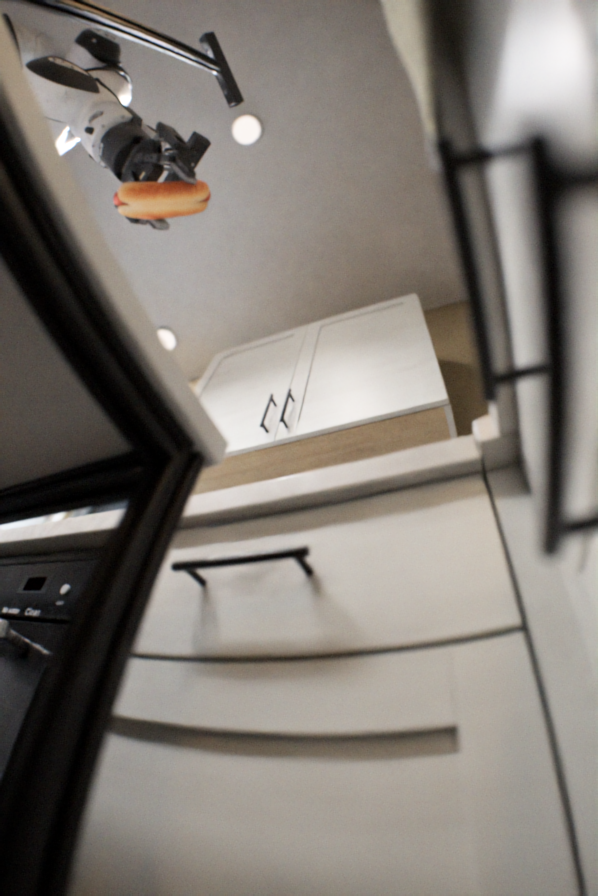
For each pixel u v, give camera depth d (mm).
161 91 1460
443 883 145
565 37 84
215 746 246
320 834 183
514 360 307
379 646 283
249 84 1488
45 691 145
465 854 156
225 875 164
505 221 219
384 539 366
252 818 197
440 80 196
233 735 252
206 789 218
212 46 585
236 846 181
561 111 107
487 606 284
